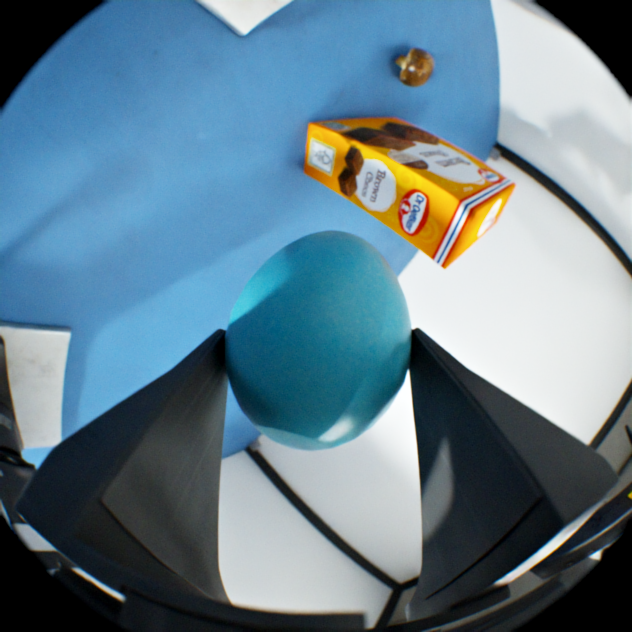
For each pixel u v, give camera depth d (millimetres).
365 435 788
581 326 535
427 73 217
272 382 65
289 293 69
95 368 244
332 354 64
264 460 920
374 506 745
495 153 646
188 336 338
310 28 151
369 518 745
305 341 64
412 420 734
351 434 71
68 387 221
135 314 251
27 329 143
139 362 297
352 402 66
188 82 138
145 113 134
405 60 220
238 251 306
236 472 823
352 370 65
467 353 688
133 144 145
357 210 415
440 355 72
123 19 57
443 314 727
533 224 619
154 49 97
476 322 685
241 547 570
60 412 215
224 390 87
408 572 646
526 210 629
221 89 160
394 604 535
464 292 705
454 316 713
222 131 191
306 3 125
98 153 128
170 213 212
